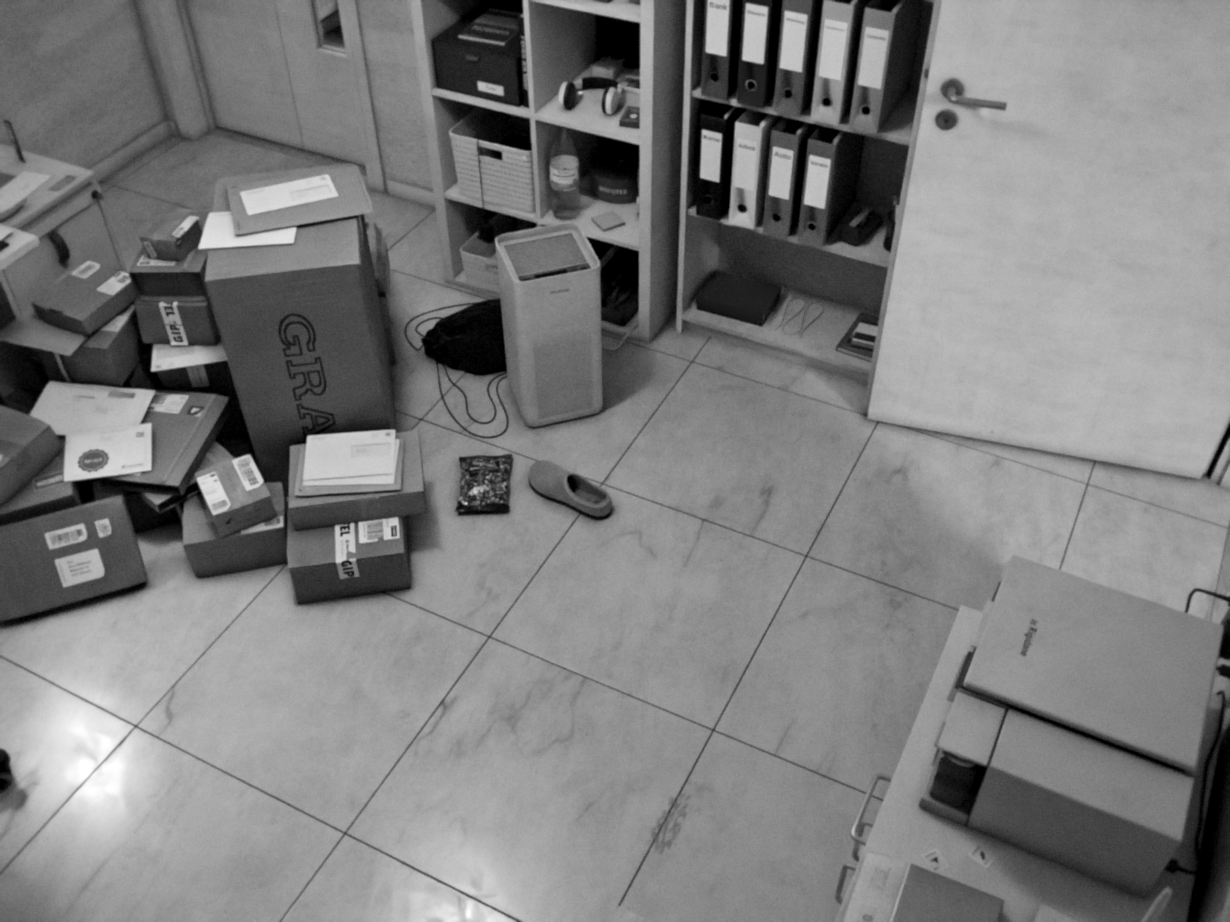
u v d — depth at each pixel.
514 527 3.240
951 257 3.083
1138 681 1.779
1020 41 2.665
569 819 2.616
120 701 2.850
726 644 2.951
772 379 3.669
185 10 4.498
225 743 2.764
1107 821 1.660
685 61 3.202
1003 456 3.415
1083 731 1.732
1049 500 3.288
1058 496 3.299
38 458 3.064
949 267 3.105
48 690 2.875
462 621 3.012
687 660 2.918
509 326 3.389
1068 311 3.093
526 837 2.587
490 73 3.440
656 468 3.396
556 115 3.432
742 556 3.156
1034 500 3.289
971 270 3.092
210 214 3.015
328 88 4.428
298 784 2.685
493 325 3.669
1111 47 2.617
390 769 2.711
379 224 4.315
